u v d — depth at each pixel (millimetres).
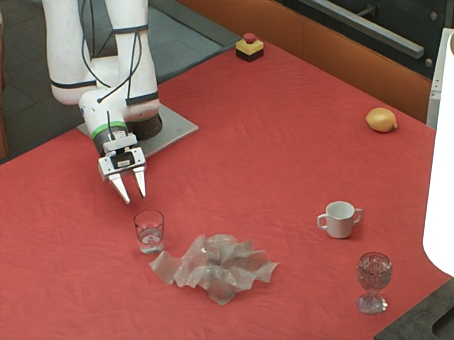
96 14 5553
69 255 2963
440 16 3980
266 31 4982
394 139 3370
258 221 3072
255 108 3498
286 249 2982
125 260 2948
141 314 2792
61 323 2768
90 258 2954
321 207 3119
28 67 5173
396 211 3106
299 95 3555
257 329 2752
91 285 2874
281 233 3033
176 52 5275
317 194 3164
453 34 1059
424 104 4442
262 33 5011
